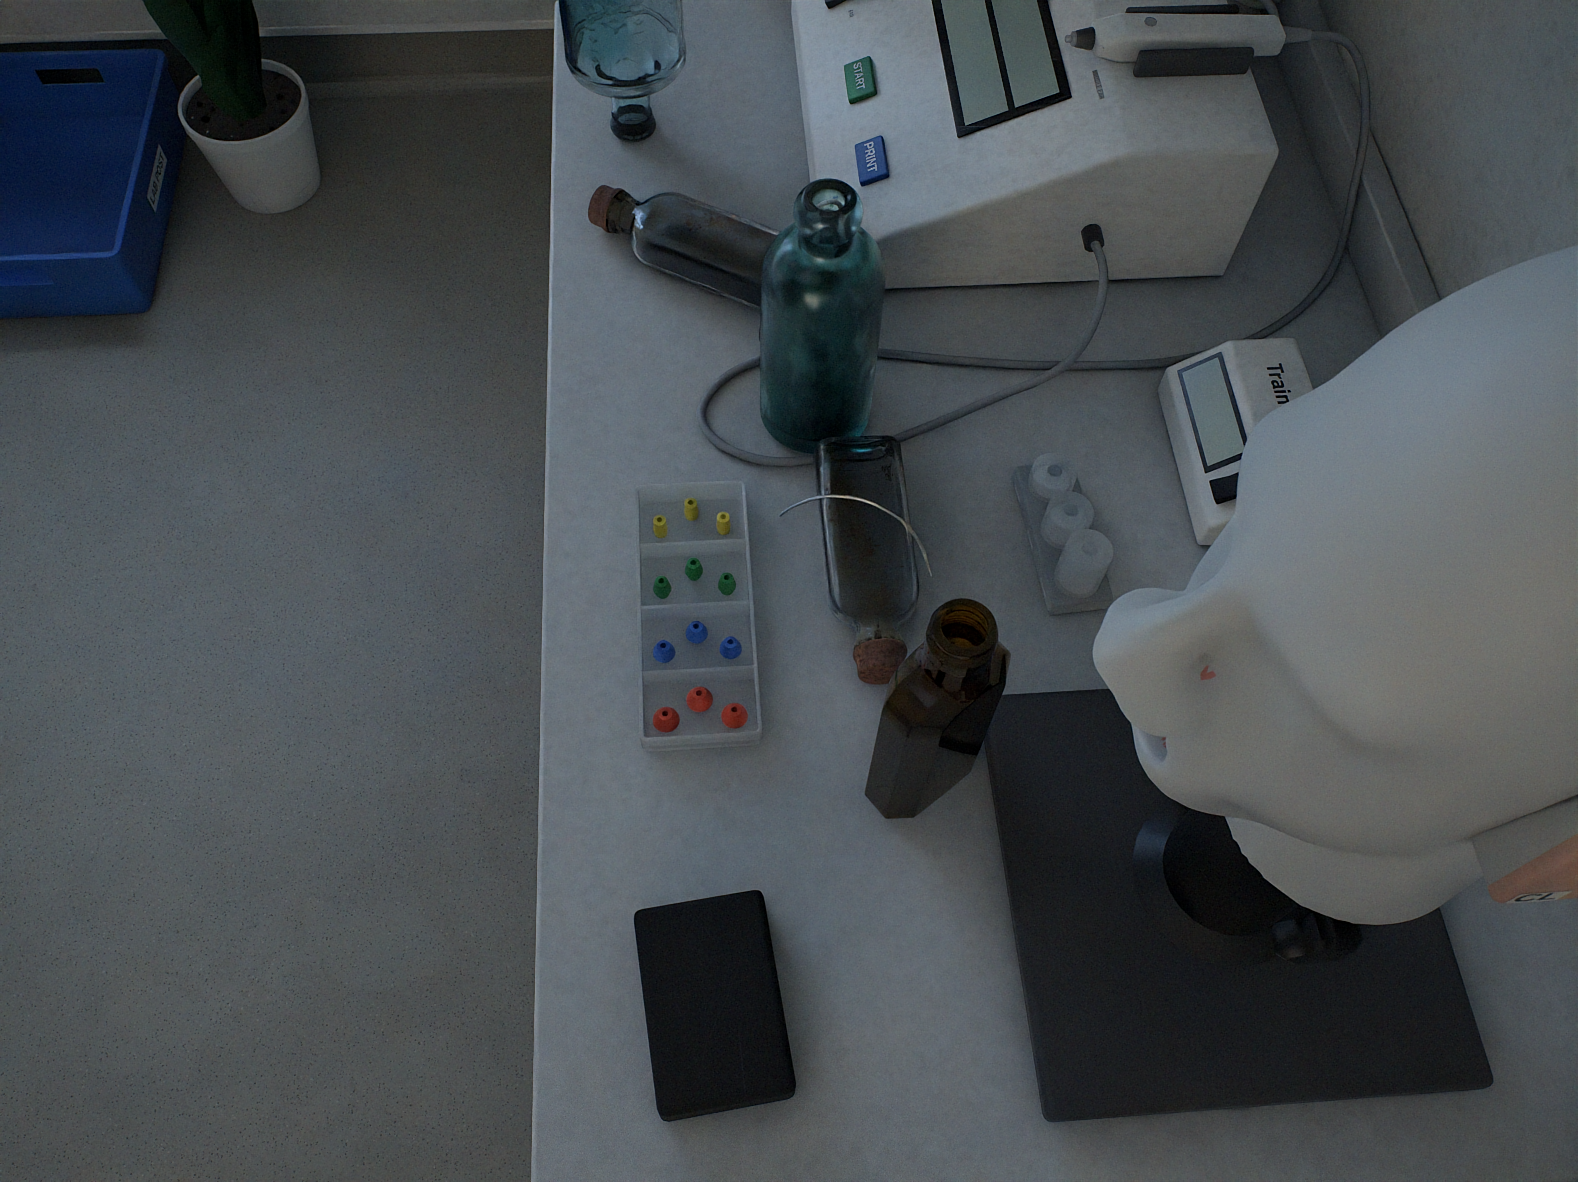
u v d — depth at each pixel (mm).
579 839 631
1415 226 787
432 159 1957
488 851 1445
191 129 1765
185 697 1525
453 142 1975
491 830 1457
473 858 1441
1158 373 779
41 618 1570
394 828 1455
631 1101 574
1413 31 778
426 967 1383
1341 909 490
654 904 617
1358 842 386
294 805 1465
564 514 720
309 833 1450
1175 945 598
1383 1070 573
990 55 785
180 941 1389
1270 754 373
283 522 1644
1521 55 679
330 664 1550
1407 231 785
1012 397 767
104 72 1903
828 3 857
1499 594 291
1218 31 740
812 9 867
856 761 654
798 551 712
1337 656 323
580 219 827
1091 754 642
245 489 1666
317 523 1644
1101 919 602
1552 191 660
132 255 1750
